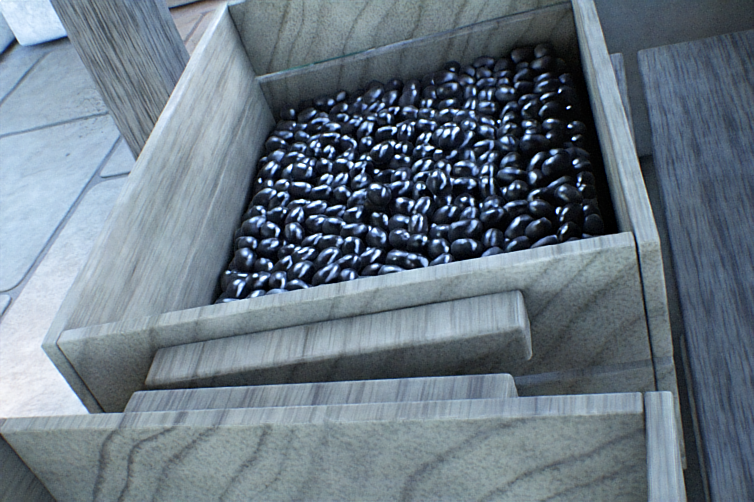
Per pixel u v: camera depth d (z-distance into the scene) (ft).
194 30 5.760
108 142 4.763
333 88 2.492
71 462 1.260
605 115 1.422
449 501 1.128
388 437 1.066
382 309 1.267
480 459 1.057
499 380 1.094
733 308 1.670
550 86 2.113
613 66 2.488
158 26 2.597
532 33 2.335
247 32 2.405
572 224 1.689
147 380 1.302
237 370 1.263
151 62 2.549
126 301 1.606
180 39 2.719
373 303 1.261
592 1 1.730
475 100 2.174
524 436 1.012
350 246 1.860
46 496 1.331
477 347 1.188
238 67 2.371
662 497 0.858
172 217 1.842
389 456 1.091
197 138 2.034
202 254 1.953
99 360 1.390
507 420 0.999
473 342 1.183
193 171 1.982
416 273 1.239
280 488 1.190
